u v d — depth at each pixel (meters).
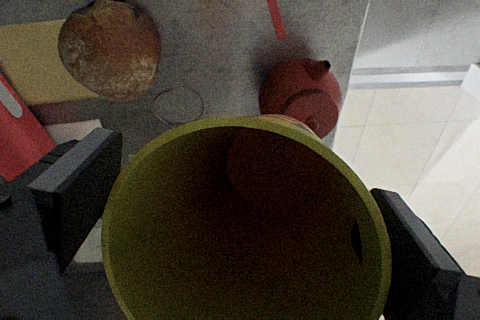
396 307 0.079
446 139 1.732
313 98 0.329
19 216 0.054
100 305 0.554
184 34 0.354
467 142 1.768
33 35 0.333
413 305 0.075
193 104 0.410
